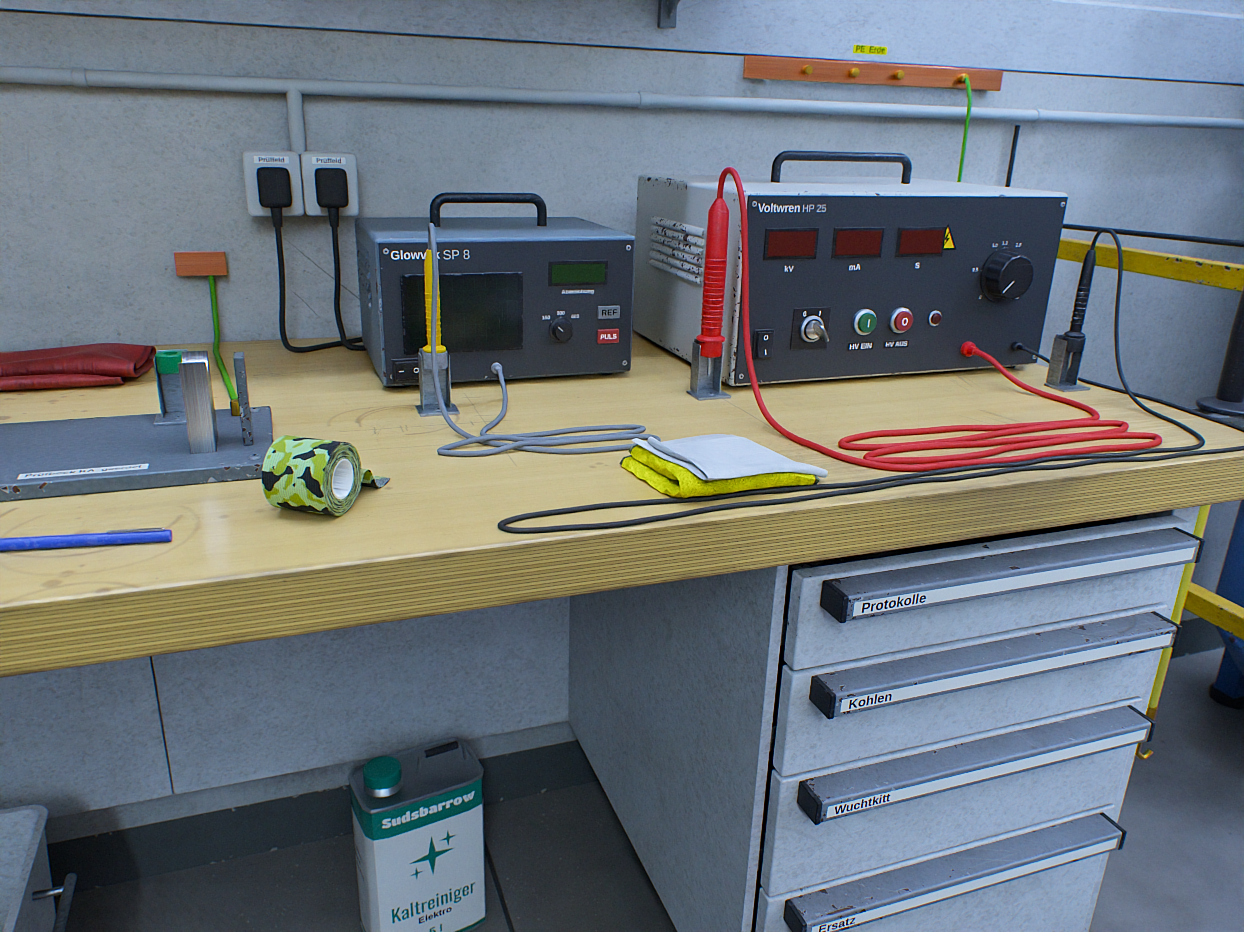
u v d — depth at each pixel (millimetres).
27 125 1097
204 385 767
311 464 676
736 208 1011
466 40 1228
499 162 1294
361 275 1098
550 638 1493
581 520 710
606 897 1464
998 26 1486
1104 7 1541
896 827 969
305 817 1537
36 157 1110
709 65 1349
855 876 975
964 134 1474
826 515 756
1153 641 957
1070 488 841
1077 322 1100
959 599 841
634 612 1196
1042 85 1550
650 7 1294
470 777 1317
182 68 1130
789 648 850
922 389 1103
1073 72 1562
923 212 1070
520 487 770
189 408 769
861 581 824
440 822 1301
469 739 1595
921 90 1477
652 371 1146
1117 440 938
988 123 1539
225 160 1179
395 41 1200
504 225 1117
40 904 1148
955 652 903
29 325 1166
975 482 812
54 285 1161
